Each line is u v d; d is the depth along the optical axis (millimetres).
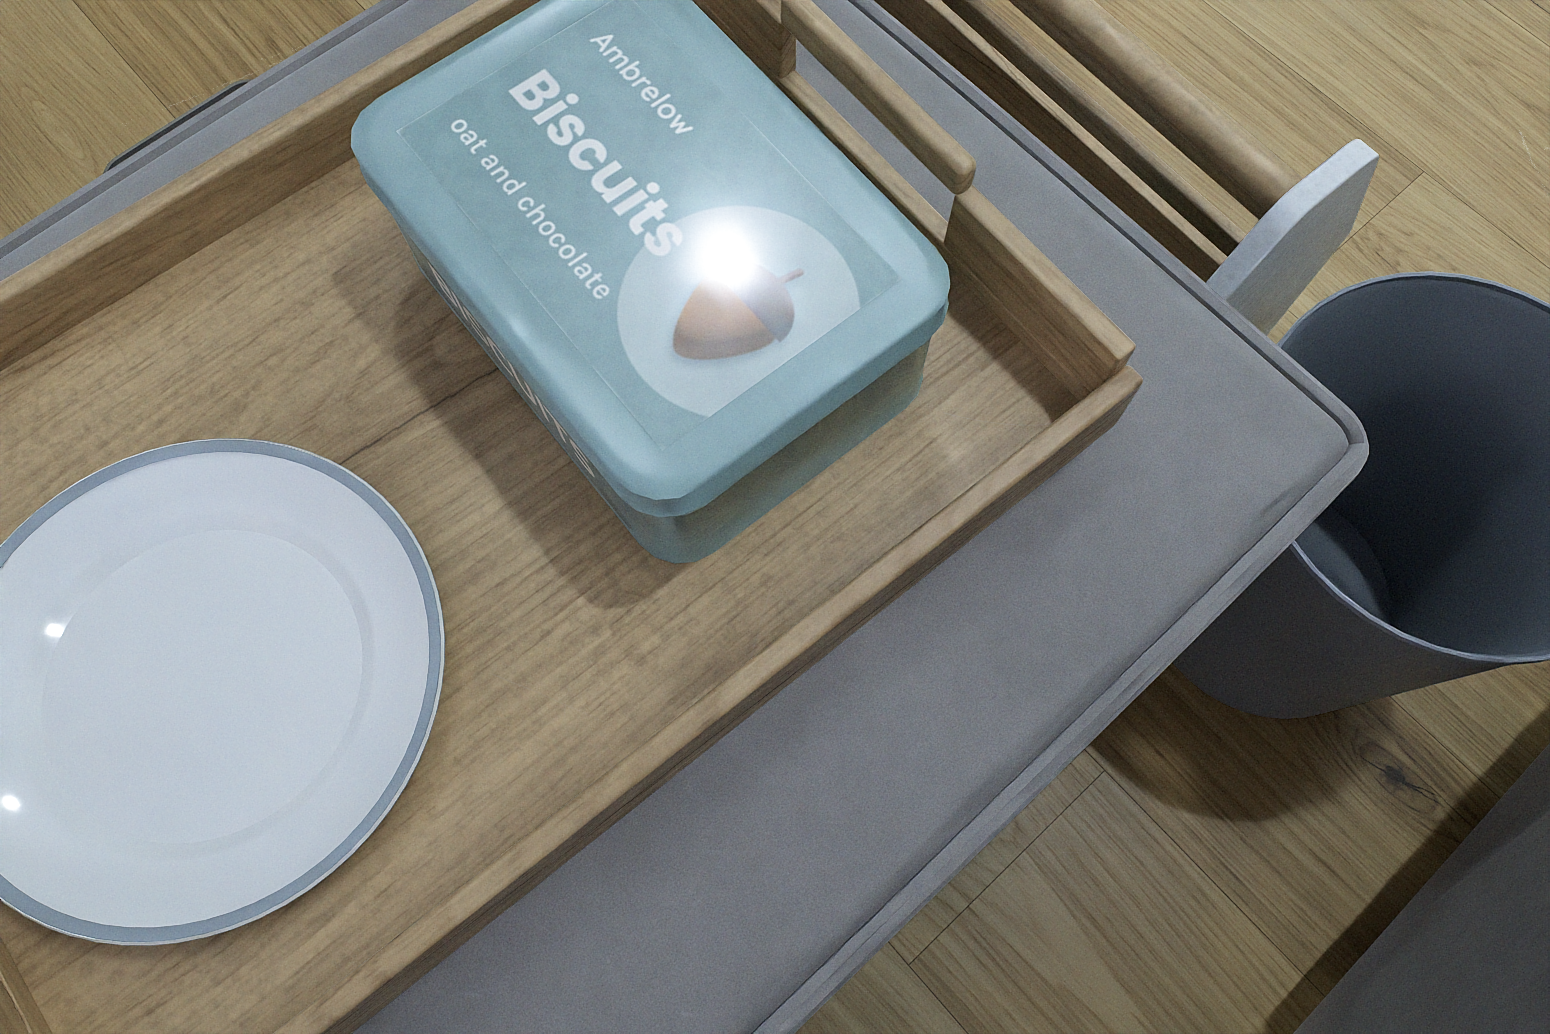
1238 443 443
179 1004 365
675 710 398
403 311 451
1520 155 999
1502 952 566
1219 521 432
